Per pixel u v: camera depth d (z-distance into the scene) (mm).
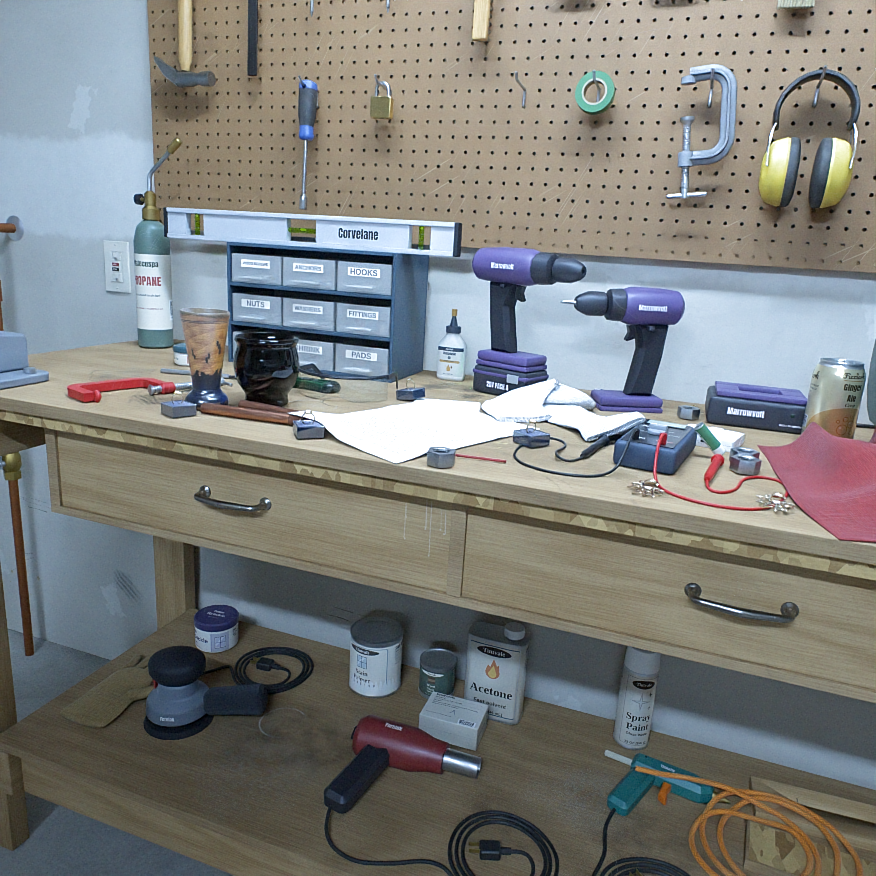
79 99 1601
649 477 834
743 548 722
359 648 1431
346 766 1196
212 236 1370
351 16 1324
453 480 804
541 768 1282
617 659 1452
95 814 1243
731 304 1234
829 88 1097
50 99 1628
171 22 1453
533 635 1505
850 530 699
